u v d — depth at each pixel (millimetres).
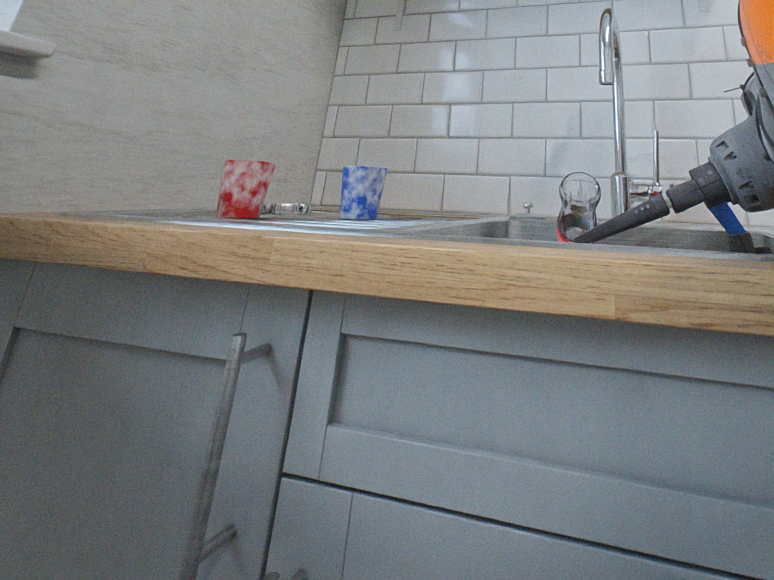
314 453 406
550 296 366
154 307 496
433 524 366
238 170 696
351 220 716
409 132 1113
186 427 450
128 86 757
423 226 594
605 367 380
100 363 498
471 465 373
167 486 436
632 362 370
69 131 677
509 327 402
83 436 474
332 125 1174
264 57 1021
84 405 486
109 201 719
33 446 484
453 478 374
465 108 1097
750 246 557
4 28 626
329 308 448
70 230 512
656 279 352
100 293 520
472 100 1100
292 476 408
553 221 819
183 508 425
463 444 386
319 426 413
